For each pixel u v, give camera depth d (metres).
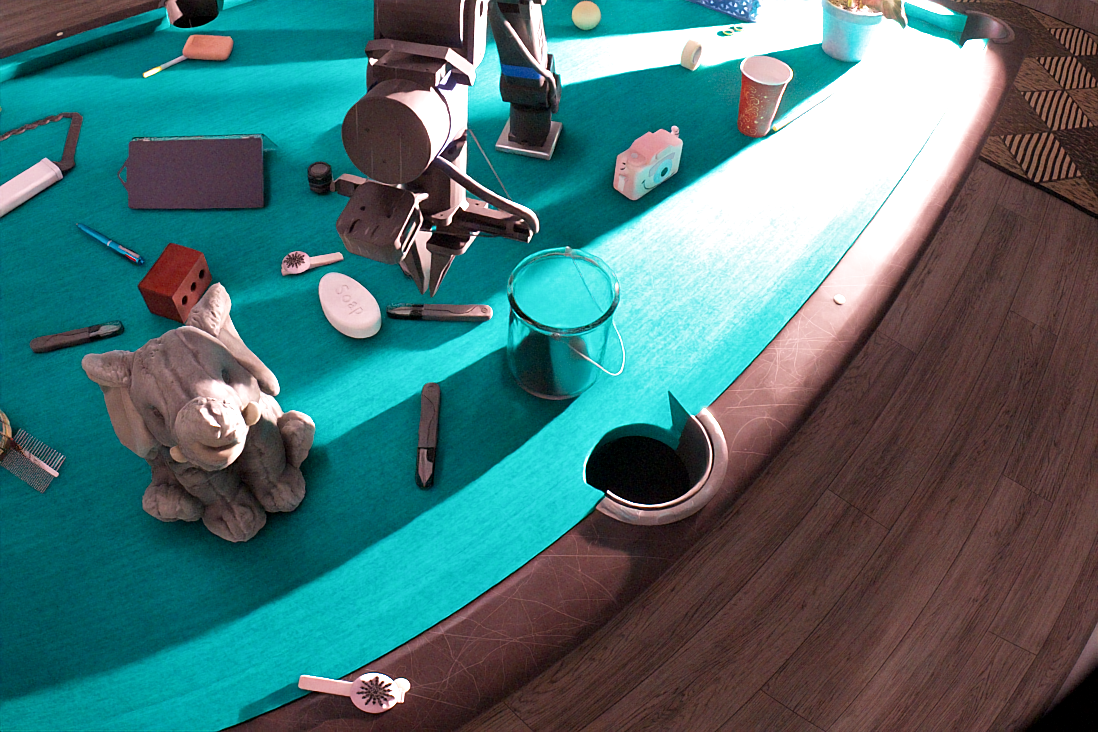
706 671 0.718
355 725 0.294
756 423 0.512
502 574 0.414
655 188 0.884
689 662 0.744
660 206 0.851
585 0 1.421
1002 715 0.337
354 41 1.308
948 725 0.397
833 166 0.881
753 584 0.862
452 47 0.474
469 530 0.484
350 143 0.432
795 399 0.529
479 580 0.410
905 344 1.285
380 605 0.393
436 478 0.535
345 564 0.455
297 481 0.510
